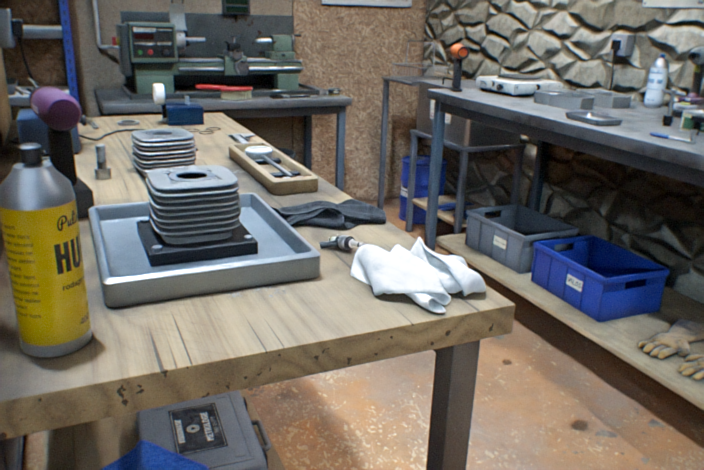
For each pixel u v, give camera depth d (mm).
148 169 1241
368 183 4299
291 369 658
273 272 782
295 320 703
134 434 1605
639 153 1822
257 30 3534
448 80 3524
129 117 1905
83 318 625
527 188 3358
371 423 2004
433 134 2881
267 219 970
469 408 813
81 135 1516
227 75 3319
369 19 3930
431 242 3038
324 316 714
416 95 4233
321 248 909
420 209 3870
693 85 2254
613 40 2644
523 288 2534
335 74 3954
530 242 2638
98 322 684
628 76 2685
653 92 2449
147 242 833
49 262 581
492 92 2794
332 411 2058
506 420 2041
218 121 1886
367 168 4259
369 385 2207
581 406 2127
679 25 2441
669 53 2494
